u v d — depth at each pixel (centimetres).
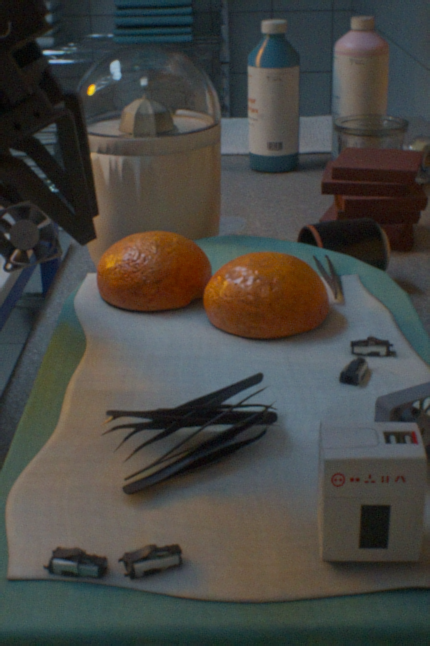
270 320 76.4
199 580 49.9
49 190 52.0
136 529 54.2
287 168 154.9
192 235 104.6
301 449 61.6
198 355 75.0
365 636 46.7
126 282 82.3
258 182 150.1
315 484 57.9
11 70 46.0
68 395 69.1
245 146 171.0
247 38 311.0
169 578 50.1
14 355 304.0
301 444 62.2
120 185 100.7
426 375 70.9
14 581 50.2
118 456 61.5
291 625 46.8
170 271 82.2
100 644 46.8
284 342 76.9
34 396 69.4
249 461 60.5
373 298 84.9
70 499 57.0
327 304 79.7
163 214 101.9
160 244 83.8
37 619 47.4
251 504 56.2
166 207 101.7
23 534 53.9
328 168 123.4
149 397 68.8
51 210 51.9
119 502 56.7
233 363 73.6
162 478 57.5
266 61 147.6
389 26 238.3
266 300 76.3
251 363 73.5
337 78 150.1
